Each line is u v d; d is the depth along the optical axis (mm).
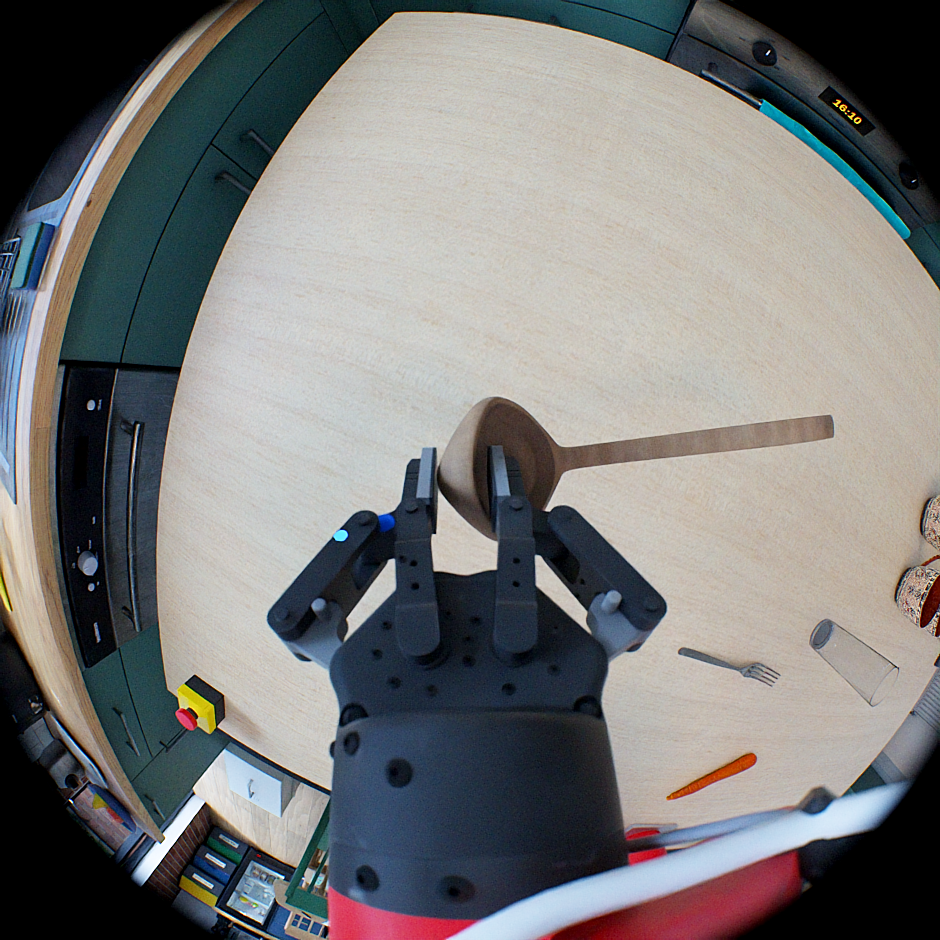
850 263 284
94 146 169
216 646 434
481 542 376
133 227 307
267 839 1693
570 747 63
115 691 476
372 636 104
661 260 321
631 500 359
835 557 346
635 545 365
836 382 316
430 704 88
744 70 238
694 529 358
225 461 387
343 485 379
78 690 333
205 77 227
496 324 345
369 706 87
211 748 951
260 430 378
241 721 458
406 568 117
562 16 299
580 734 66
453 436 174
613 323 336
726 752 402
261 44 253
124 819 389
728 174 290
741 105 260
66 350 284
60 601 317
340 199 334
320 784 467
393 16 269
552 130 304
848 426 322
